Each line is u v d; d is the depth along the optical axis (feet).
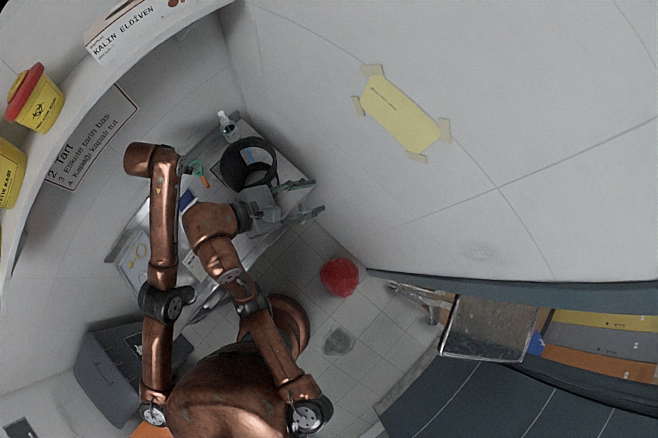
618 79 0.190
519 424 1.876
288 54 1.283
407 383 5.079
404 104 1.036
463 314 2.828
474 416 2.749
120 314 3.128
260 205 1.359
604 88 0.257
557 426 1.270
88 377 1.661
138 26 0.558
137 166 1.050
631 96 0.178
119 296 2.835
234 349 2.106
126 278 2.207
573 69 0.316
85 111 0.562
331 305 5.528
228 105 2.479
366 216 2.829
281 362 1.667
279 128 2.564
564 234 0.773
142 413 1.026
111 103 1.051
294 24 0.991
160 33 0.643
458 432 2.681
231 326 5.041
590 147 0.433
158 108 1.591
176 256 1.416
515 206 0.964
